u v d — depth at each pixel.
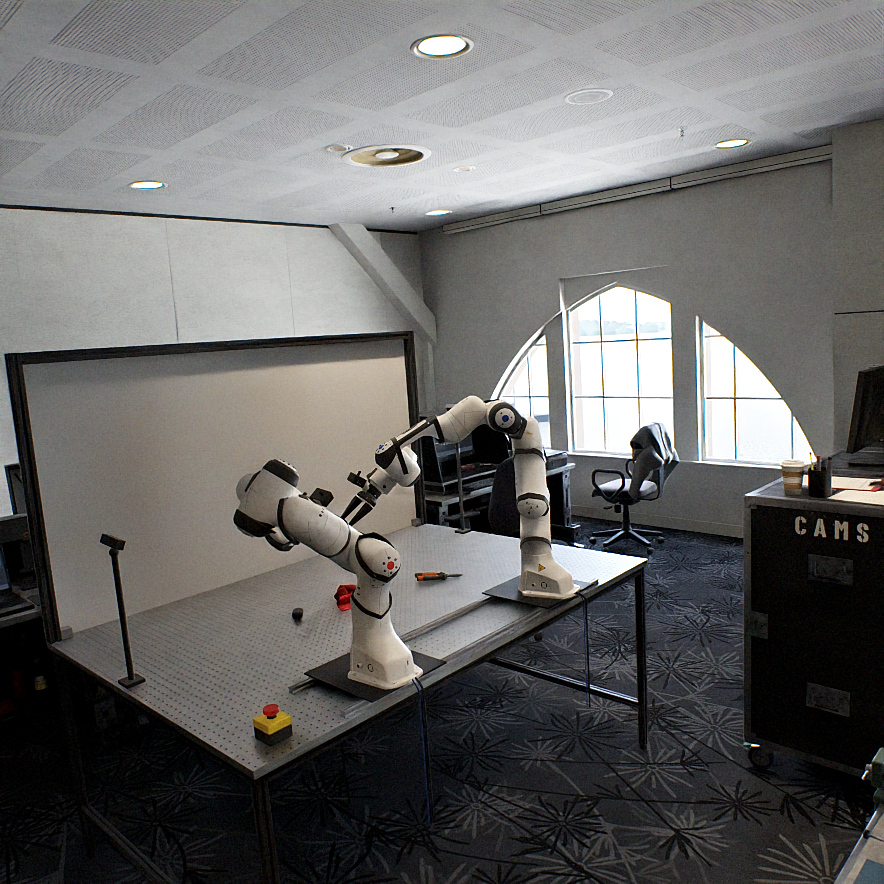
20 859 2.694
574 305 7.132
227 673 2.239
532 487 2.601
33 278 5.513
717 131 4.701
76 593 2.653
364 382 3.618
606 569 2.979
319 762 3.249
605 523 6.956
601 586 2.810
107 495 2.723
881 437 3.381
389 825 2.786
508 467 4.703
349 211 6.724
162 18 2.605
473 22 2.837
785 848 2.500
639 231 6.442
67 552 2.625
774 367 5.807
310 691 2.087
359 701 1.968
